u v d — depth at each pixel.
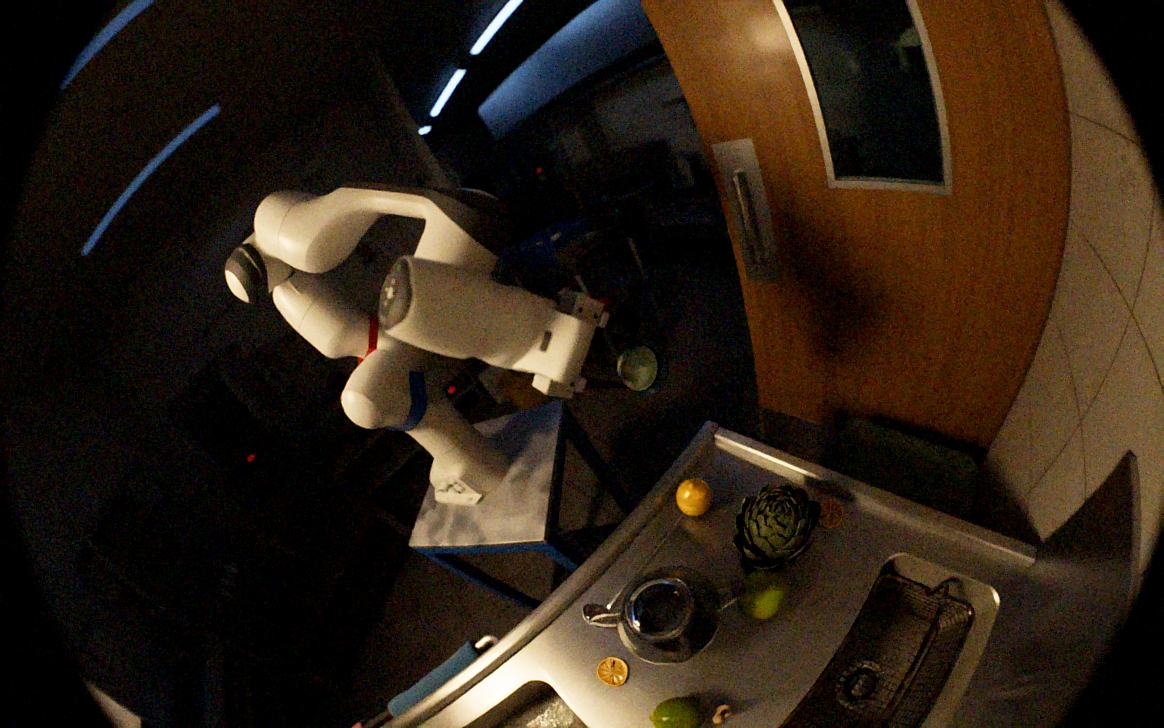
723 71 0.531
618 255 4.179
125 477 0.590
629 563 0.495
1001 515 0.294
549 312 0.332
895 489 0.524
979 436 0.522
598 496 1.658
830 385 0.907
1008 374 0.390
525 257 2.159
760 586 0.329
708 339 2.242
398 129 1.759
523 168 5.169
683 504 0.480
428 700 0.353
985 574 0.179
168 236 1.045
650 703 0.301
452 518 0.689
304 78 1.063
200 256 1.301
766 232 0.761
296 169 1.610
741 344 2.061
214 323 1.482
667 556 0.479
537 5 1.699
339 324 0.499
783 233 0.728
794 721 0.279
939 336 0.533
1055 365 0.205
